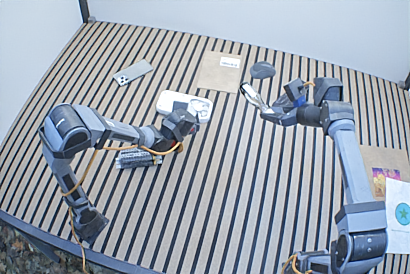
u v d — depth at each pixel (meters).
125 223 0.924
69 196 0.718
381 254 0.467
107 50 1.354
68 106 0.622
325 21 1.205
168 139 0.858
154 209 0.954
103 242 0.886
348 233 0.481
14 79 1.072
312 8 1.177
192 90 1.230
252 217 0.949
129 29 1.441
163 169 1.034
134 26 1.455
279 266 0.862
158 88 1.231
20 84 1.119
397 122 1.179
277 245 0.899
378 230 0.481
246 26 1.330
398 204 0.965
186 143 1.093
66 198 0.745
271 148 1.091
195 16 1.352
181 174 1.025
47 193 0.963
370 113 1.199
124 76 1.251
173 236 0.908
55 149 0.592
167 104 1.145
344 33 1.219
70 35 1.396
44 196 0.956
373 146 1.106
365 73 1.334
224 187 1.004
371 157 1.078
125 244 0.887
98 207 0.949
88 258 0.857
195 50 1.362
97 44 1.378
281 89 1.249
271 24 1.290
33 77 1.196
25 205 0.932
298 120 0.771
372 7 1.078
